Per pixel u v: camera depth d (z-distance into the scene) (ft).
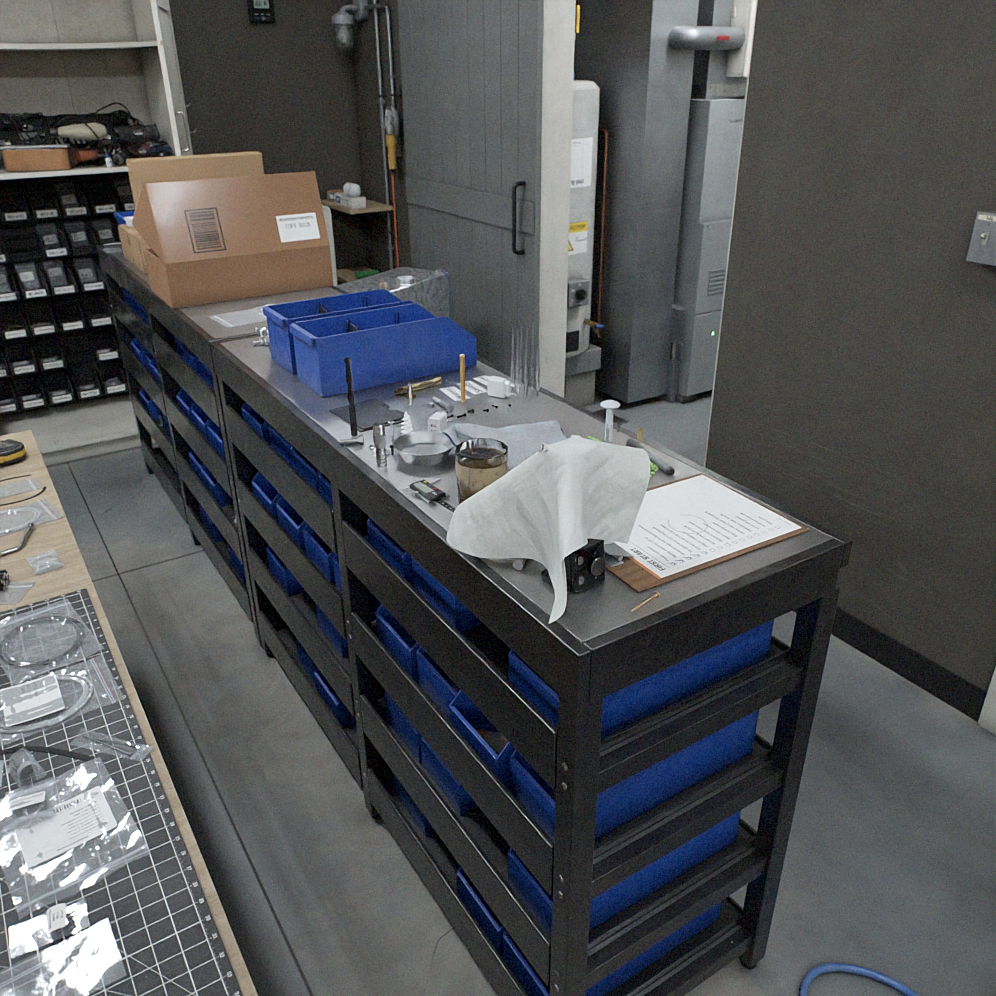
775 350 8.370
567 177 11.037
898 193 6.914
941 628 7.585
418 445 5.039
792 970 5.474
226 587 9.523
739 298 8.589
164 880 3.175
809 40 7.238
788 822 4.898
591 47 12.757
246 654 8.442
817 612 4.192
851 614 8.395
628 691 3.980
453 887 5.372
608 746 3.886
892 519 7.729
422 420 5.469
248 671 8.206
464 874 5.552
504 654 4.581
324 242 8.548
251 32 13.395
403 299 10.547
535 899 4.649
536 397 5.826
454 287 13.052
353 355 5.852
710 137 12.622
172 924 3.012
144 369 10.183
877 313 7.341
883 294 7.249
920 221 6.819
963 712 7.595
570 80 10.529
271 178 8.221
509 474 3.695
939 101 6.462
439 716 4.753
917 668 7.888
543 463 3.558
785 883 6.051
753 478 9.044
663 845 4.276
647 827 4.343
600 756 3.841
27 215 12.088
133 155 11.903
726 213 13.372
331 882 6.087
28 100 12.128
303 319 6.142
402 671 5.102
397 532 4.565
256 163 9.524
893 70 6.698
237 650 8.500
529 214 10.904
